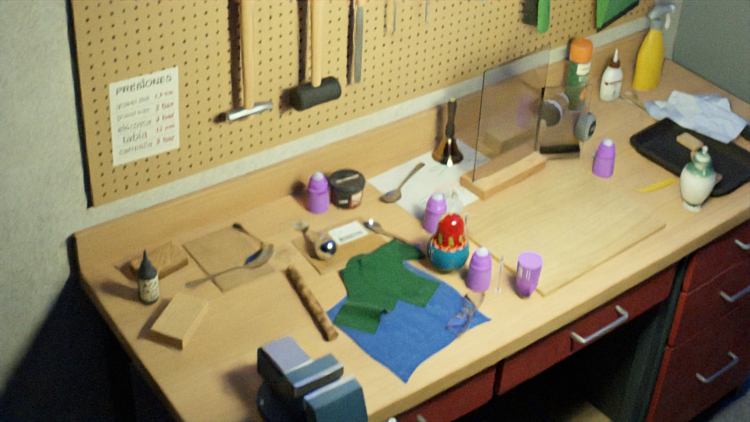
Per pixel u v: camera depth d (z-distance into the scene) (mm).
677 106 2793
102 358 2326
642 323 2539
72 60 1994
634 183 2535
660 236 2353
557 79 2877
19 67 1930
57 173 2069
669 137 2719
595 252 2280
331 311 2101
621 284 2226
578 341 2189
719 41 3051
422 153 2619
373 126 2554
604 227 2359
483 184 2464
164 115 2152
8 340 2149
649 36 2873
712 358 2742
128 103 2088
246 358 1973
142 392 2443
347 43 2377
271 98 2306
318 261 2233
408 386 1929
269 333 2038
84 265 2166
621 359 2693
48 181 2063
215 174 2317
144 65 2077
